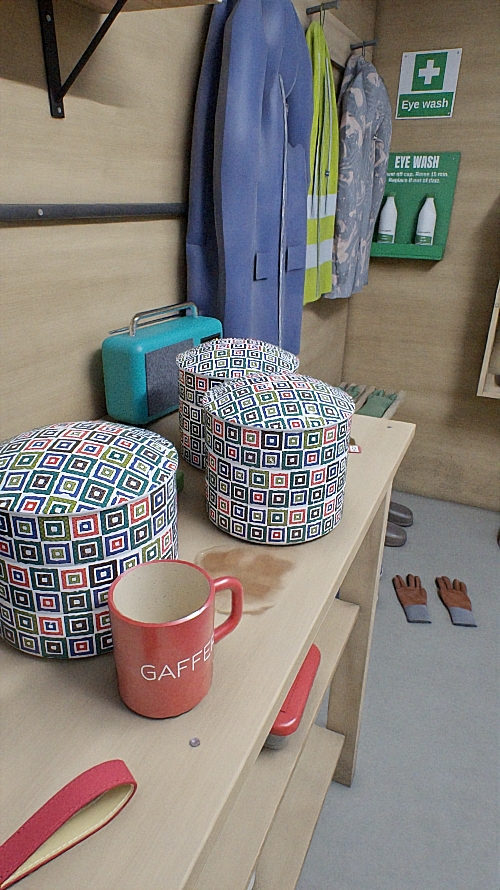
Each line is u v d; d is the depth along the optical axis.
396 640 1.799
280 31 1.086
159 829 0.374
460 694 1.616
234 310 1.139
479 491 2.545
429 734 1.495
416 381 2.481
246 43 1.005
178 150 1.108
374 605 1.169
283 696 0.490
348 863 1.211
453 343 2.364
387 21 2.071
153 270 1.102
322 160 1.594
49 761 0.416
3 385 0.819
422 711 1.559
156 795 0.394
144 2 0.802
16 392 0.843
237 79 1.001
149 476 0.483
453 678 1.667
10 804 0.388
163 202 1.093
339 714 1.288
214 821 0.381
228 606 0.570
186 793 0.396
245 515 0.654
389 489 1.060
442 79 2.061
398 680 1.654
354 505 0.761
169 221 1.123
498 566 2.173
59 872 0.352
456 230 2.213
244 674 0.492
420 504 2.589
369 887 1.173
